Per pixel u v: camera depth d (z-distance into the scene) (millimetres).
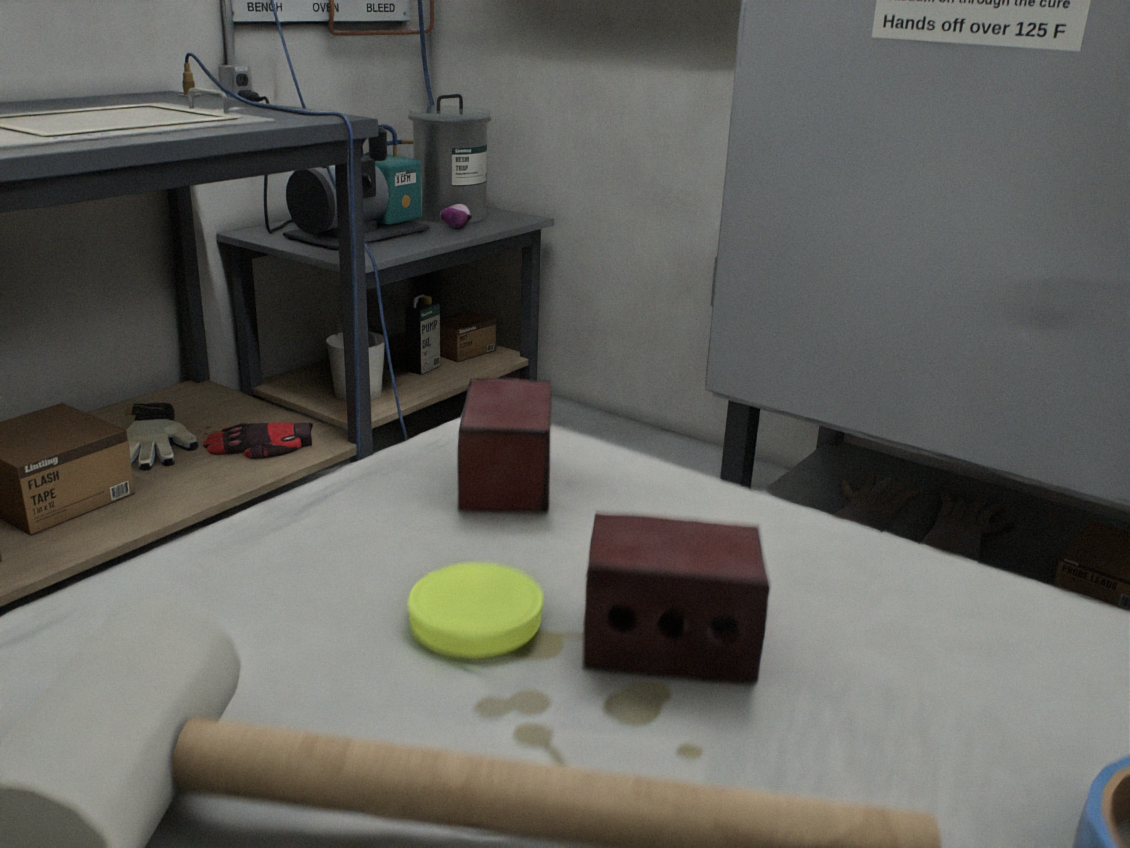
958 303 1611
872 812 339
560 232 2949
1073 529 2124
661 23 2567
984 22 1468
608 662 442
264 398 2727
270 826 358
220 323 2683
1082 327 1513
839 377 1770
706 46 2515
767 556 543
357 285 2148
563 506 587
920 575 530
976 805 379
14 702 412
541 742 402
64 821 298
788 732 413
